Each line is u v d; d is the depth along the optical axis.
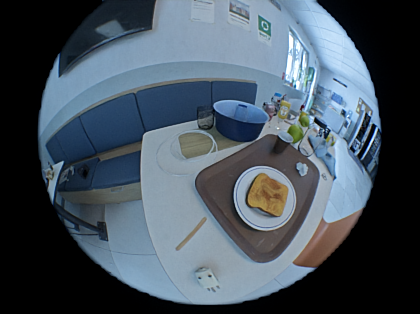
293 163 0.294
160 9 0.257
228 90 0.914
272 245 0.098
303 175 0.236
